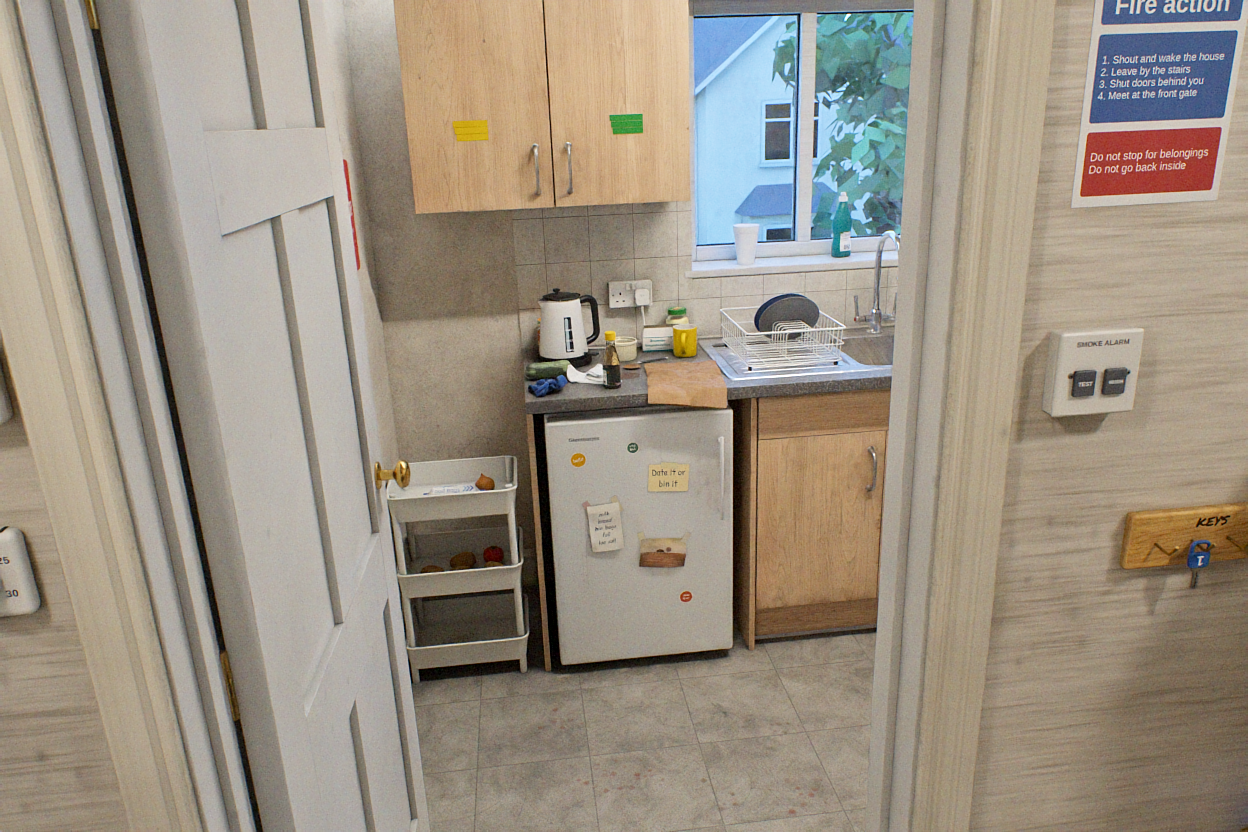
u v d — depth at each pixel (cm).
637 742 250.0
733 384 259.7
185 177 89.5
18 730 89.0
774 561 281.1
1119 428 93.2
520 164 261.1
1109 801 109.0
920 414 94.7
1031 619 99.4
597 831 219.4
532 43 251.5
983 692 99.6
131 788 90.4
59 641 86.6
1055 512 95.4
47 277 75.1
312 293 139.5
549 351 282.7
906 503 98.6
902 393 95.9
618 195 267.1
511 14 248.5
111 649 85.6
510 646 279.1
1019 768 105.8
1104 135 83.3
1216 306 90.2
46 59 73.1
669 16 253.5
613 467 261.4
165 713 88.7
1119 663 102.7
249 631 102.1
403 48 248.0
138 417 85.4
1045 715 103.8
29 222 73.5
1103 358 87.8
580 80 256.0
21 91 70.5
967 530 92.8
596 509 264.3
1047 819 108.8
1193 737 107.5
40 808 92.0
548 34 251.2
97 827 93.5
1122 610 100.4
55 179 74.0
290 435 123.6
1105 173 84.5
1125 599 100.0
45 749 90.0
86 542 82.1
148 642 86.2
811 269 312.3
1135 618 101.0
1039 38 78.2
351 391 161.7
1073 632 100.6
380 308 299.8
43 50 72.8
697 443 262.2
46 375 77.1
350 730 146.1
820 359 274.7
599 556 269.8
